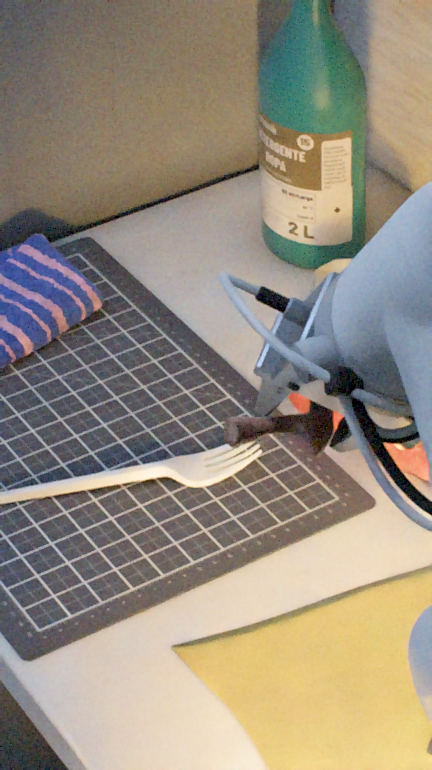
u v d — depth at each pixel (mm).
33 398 1591
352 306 824
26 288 1660
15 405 1585
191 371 1613
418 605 1385
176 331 1658
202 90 1801
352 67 1628
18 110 1702
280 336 959
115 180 1800
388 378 833
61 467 1520
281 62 1632
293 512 1468
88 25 1696
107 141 1772
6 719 2045
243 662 1346
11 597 1405
